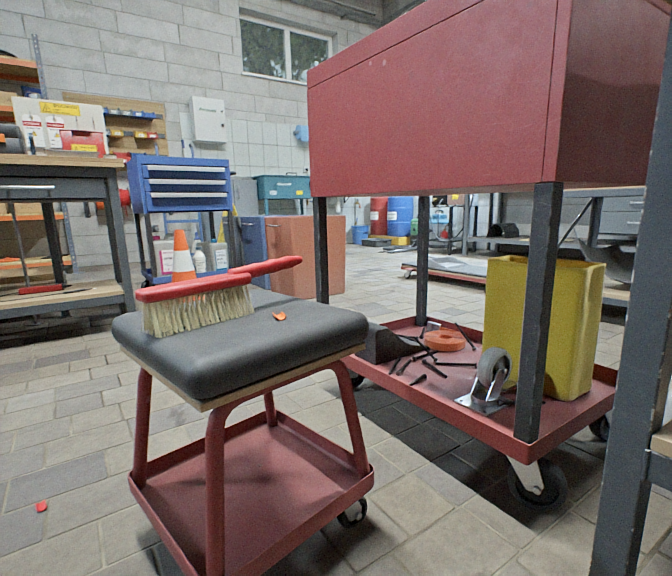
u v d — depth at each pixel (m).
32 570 0.632
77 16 3.786
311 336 0.519
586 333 0.837
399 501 0.761
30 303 1.643
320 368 0.576
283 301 0.674
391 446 0.934
